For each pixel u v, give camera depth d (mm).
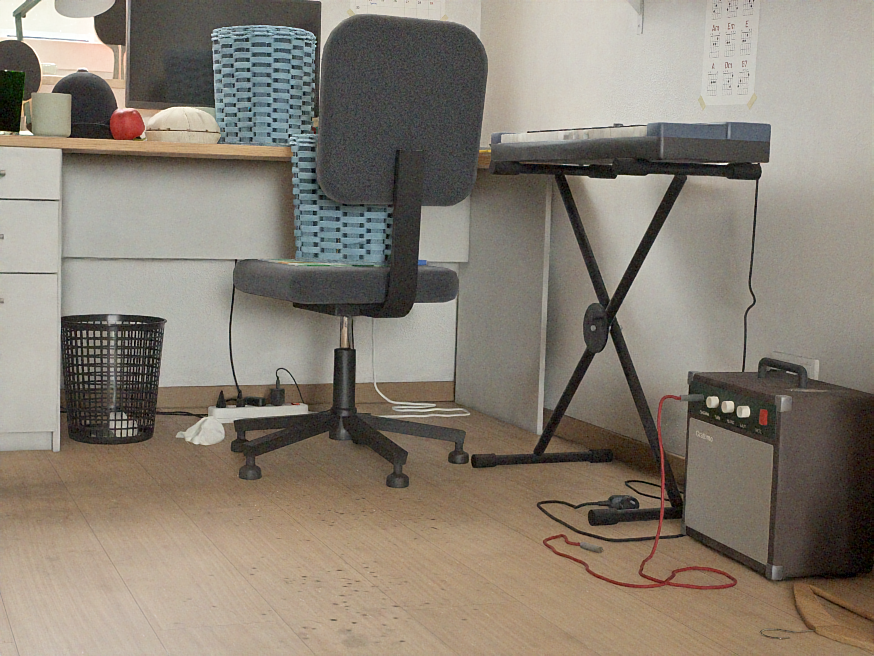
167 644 2025
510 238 4043
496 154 3393
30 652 1972
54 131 3328
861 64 2704
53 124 3326
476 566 2500
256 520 2790
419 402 4407
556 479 3285
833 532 2470
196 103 3949
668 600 2327
